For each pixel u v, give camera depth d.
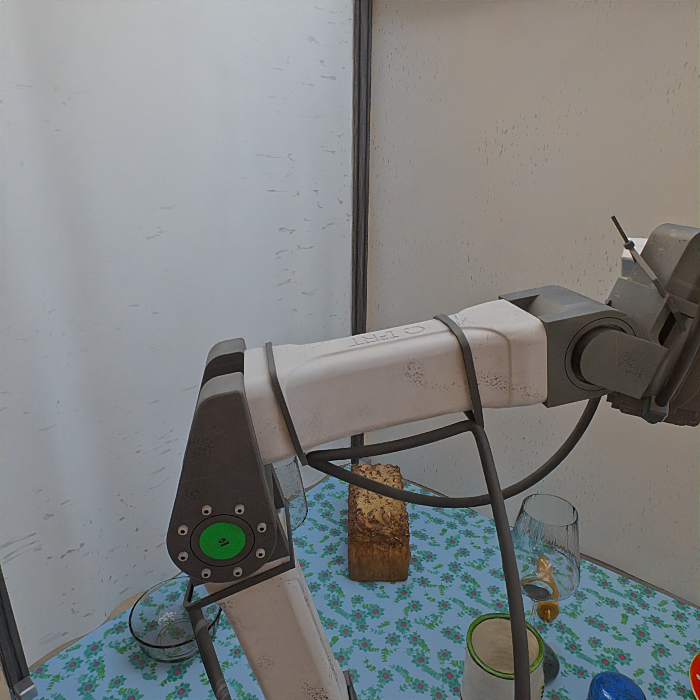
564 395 0.334
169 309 0.707
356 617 0.738
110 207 0.611
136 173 0.629
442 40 0.788
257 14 0.712
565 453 0.406
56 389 0.611
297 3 0.753
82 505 0.668
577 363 0.324
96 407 0.662
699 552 0.743
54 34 0.532
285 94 0.778
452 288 0.884
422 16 0.796
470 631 0.600
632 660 0.678
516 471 0.890
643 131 0.661
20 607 0.638
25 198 0.547
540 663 0.566
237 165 0.735
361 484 0.350
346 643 0.698
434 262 0.893
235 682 0.646
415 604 0.760
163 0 0.610
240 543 0.315
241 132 0.729
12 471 0.597
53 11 0.527
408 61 0.826
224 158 0.716
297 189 0.835
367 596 0.773
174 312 0.714
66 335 0.614
